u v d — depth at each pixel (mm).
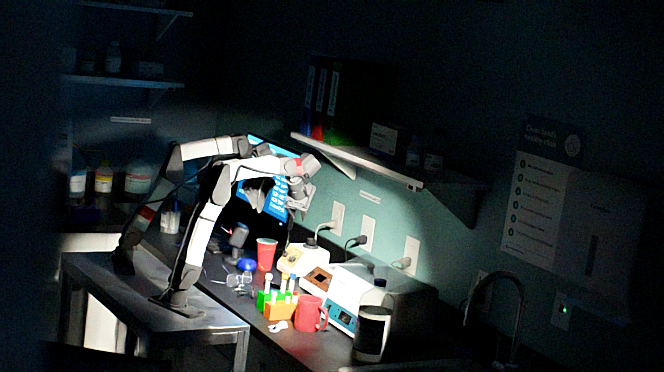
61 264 3549
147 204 3443
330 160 3800
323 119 3606
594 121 2807
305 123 3701
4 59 295
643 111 2653
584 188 2657
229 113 4848
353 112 3565
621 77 2722
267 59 4521
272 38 4484
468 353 3144
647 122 2641
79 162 4679
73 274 3448
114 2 4351
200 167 4993
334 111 3528
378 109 3621
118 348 4299
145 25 4684
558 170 2925
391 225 3657
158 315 3038
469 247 3272
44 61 301
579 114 2858
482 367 3042
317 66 3642
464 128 3308
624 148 2709
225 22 4880
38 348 321
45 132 306
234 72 4811
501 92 3152
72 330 4183
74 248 4106
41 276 316
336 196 3988
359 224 3840
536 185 3003
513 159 3098
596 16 2805
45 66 302
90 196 4596
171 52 4779
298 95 4269
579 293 2692
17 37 295
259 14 4600
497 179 3161
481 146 3231
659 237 2531
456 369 3009
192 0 4770
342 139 3566
